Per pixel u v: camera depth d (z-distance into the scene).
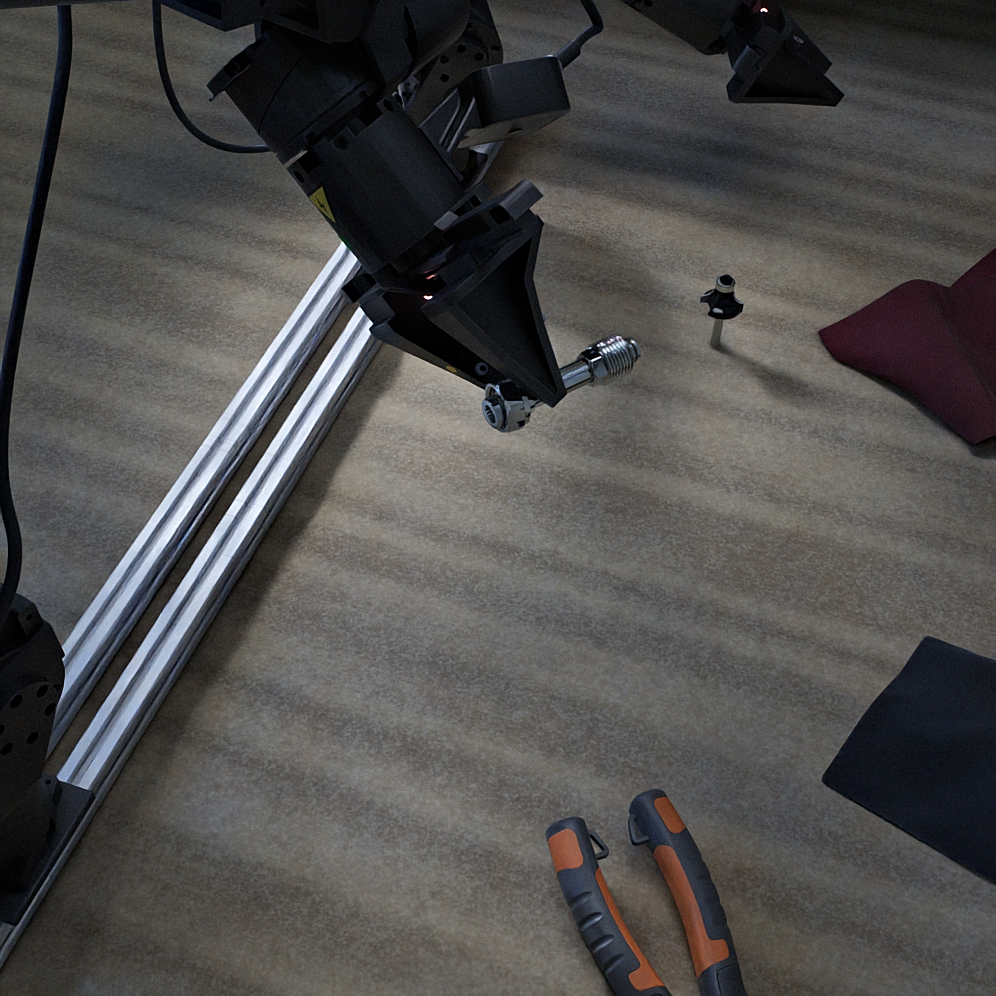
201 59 1.150
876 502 0.816
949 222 1.008
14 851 0.601
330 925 0.630
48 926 0.628
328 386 0.847
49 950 0.620
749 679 0.727
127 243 0.977
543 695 0.718
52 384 0.875
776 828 0.667
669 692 0.721
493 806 0.673
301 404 0.836
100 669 0.717
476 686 0.722
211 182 1.029
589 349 0.637
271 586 0.765
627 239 0.988
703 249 0.982
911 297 0.882
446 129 0.611
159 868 0.648
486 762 0.690
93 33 1.176
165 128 1.078
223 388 0.875
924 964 0.622
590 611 0.757
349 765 0.688
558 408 0.867
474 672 0.728
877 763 0.690
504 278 0.600
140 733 0.692
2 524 0.794
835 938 0.629
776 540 0.794
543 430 0.853
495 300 0.599
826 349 0.909
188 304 0.931
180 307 0.929
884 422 0.863
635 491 0.819
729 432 0.855
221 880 0.644
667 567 0.779
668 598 0.764
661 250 0.980
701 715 0.711
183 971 0.614
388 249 0.581
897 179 1.045
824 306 0.940
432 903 0.638
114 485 0.816
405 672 0.727
